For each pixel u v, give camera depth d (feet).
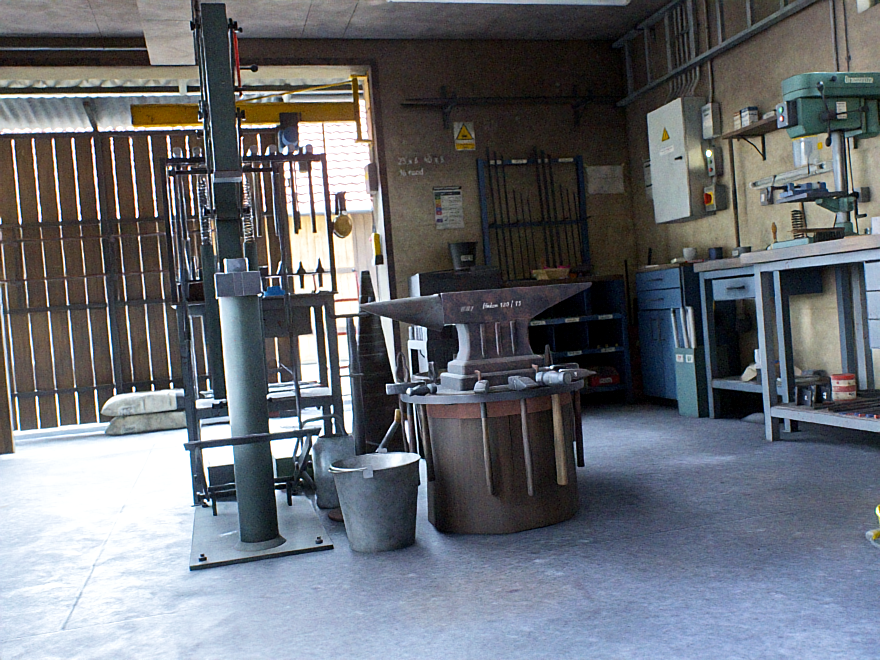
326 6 16.924
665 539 8.207
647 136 19.847
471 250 18.833
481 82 19.778
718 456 12.088
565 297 9.840
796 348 15.395
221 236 10.863
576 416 9.641
